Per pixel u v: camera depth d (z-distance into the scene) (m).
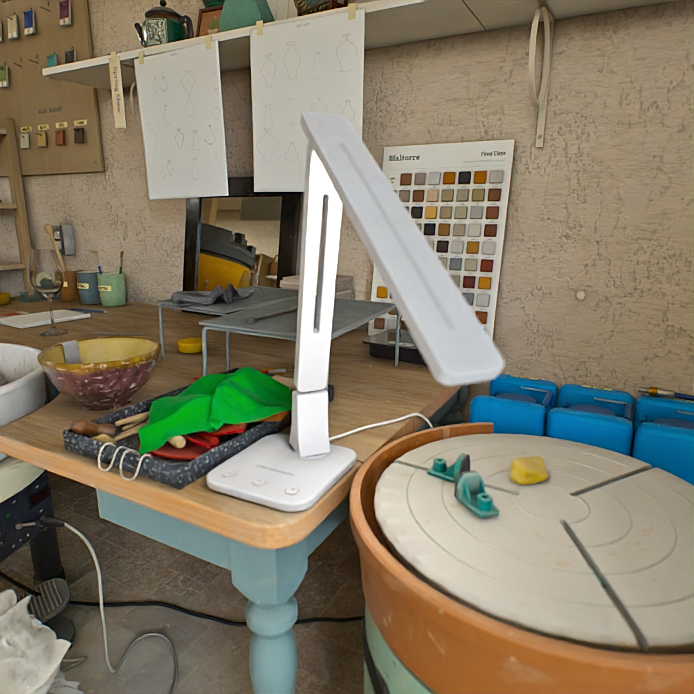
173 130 1.415
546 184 1.219
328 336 0.643
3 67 2.005
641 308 1.180
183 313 1.737
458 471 0.619
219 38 1.288
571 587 0.451
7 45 1.988
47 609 0.956
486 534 0.526
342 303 1.090
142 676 0.930
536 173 1.224
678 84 1.064
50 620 1.036
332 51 1.154
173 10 1.463
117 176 1.883
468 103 1.263
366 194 0.464
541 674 0.398
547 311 1.277
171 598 1.119
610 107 1.127
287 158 1.264
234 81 1.563
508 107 1.223
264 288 1.359
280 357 1.207
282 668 0.680
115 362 0.814
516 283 1.299
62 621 1.034
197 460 0.643
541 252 1.254
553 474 0.649
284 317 0.936
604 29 1.102
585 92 1.142
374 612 0.539
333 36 1.145
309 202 0.561
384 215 0.448
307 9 1.247
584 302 1.233
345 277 1.426
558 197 1.213
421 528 0.536
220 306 1.087
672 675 0.367
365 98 1.380
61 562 1.233
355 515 0.549
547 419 1.026
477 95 1.249
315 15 1.158
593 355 1.248
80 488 1.565
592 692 0.389
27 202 2.165
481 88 1.242
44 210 2.123
